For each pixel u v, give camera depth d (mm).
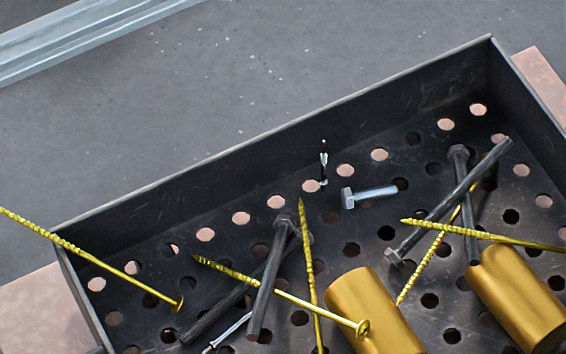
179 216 913
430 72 923
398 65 1874
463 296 885
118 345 877
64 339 900
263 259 905
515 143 943
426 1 1929
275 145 903
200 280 899
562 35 1890
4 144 1834
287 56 1889
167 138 1828
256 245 931
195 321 884
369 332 837
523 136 940
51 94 1873
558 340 853
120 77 1883
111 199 1784
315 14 1925
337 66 1877
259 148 897
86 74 1888
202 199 911
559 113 976
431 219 889
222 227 919
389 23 1912
